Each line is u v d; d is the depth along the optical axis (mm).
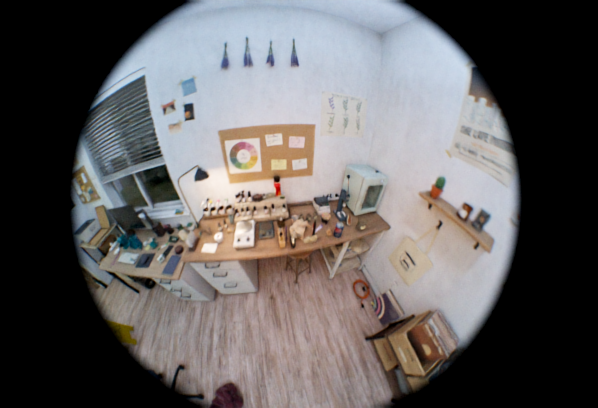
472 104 266
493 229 264
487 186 298
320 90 877
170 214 1165
